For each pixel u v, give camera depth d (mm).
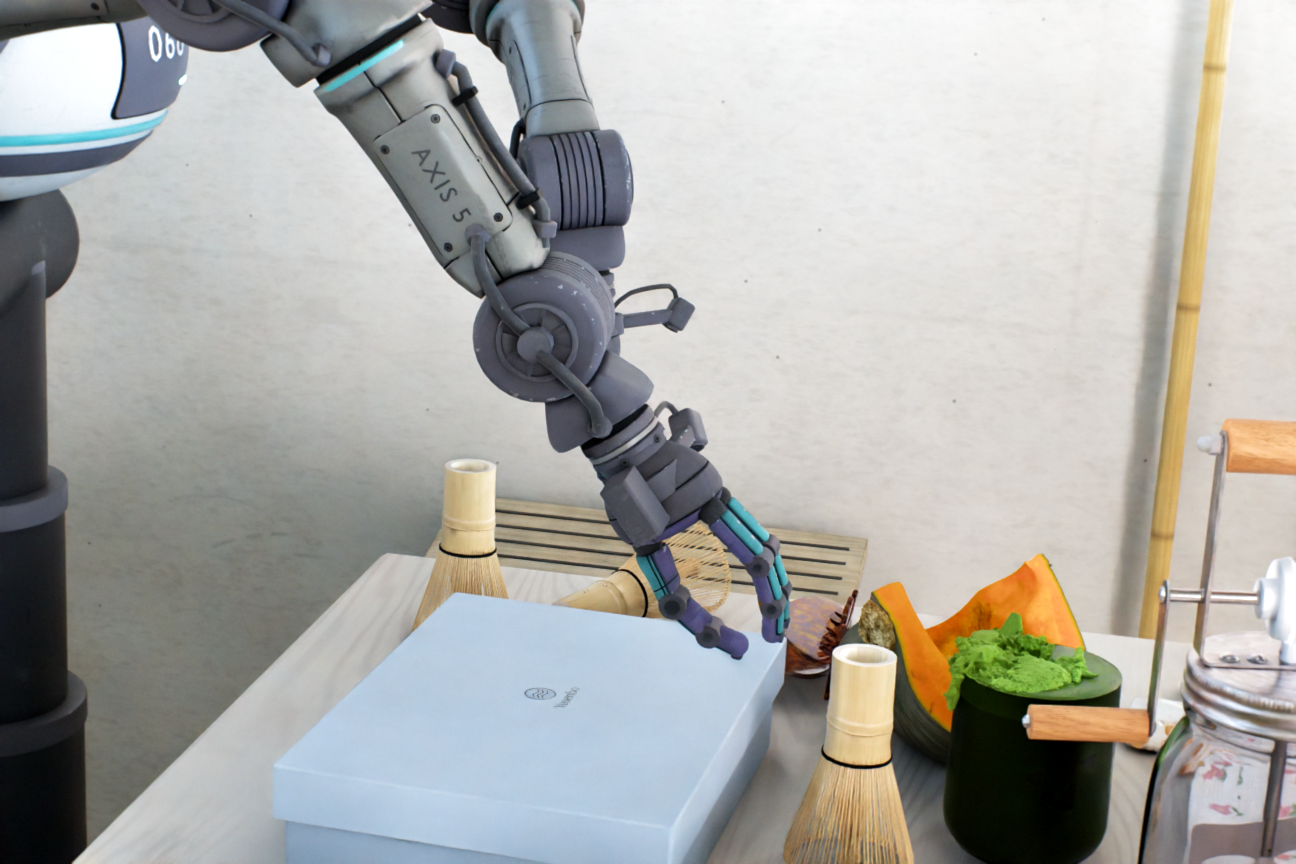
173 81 1359
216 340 2390
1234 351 2195
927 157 2205
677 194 2260
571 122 1454
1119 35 2143
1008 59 2168
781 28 2201
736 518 1109
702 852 1145
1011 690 1130
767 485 2316
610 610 1433
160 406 2420
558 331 1067
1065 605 1284
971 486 2276
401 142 1061
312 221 2338
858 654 1147
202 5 1048
